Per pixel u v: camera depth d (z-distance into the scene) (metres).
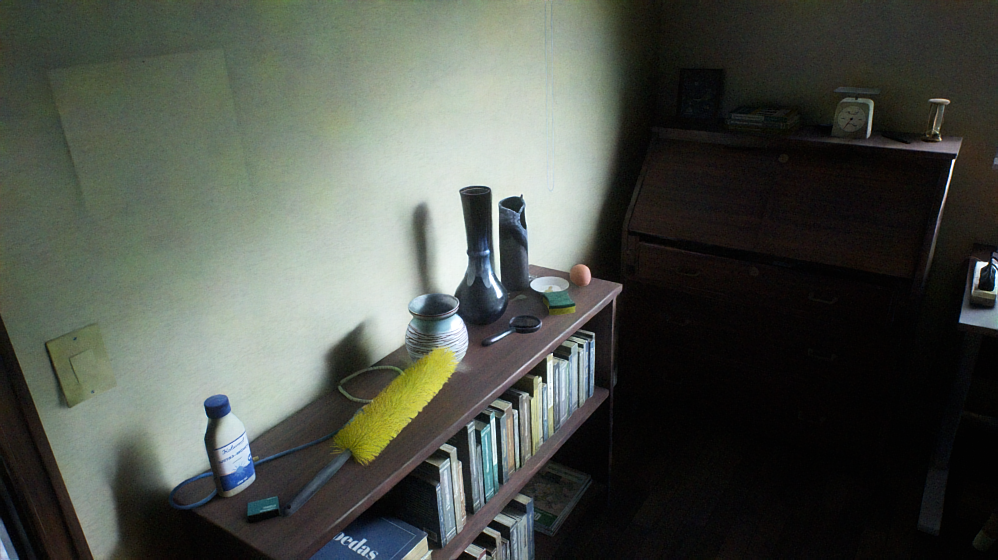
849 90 2.251
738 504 2.315
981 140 2.234
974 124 2.229
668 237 2.419
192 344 1.256
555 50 2.074
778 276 2.256
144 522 1.248
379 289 1.642
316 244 1.452
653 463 2.520
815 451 2.548
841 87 2.307
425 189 1.707
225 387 1.334
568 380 1.955
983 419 2.530
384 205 1.598
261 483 1.275
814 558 2.096
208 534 1.247
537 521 2.105
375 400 1.382
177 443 1.271
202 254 1.236
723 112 2.653
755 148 2.373
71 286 1.061
